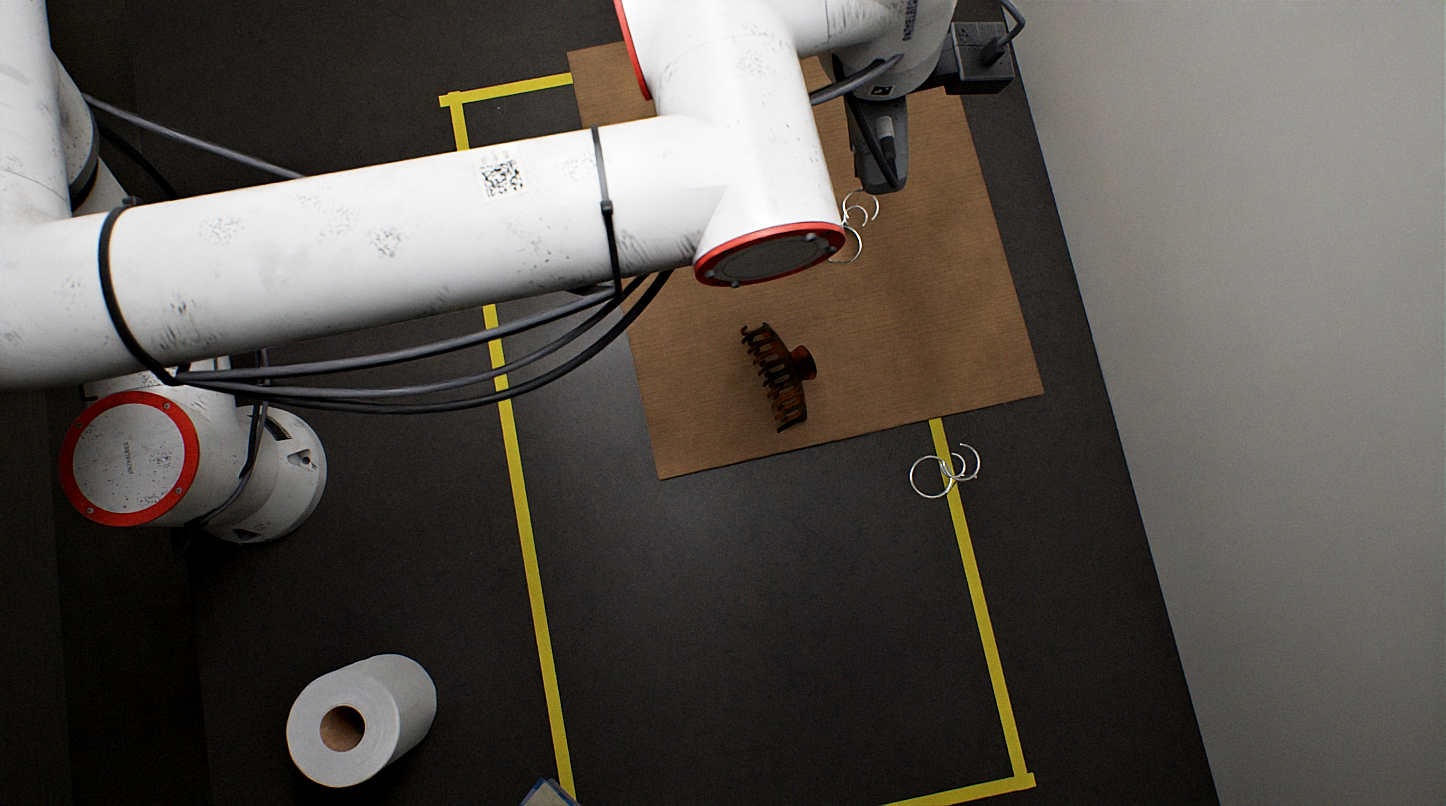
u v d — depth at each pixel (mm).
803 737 910
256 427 818
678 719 911
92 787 1738
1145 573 941
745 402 959
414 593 927
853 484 951
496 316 974
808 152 421
